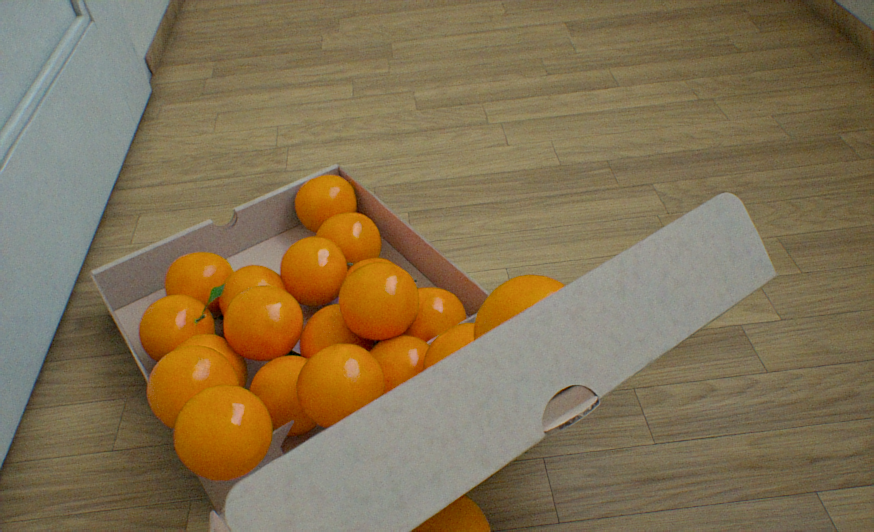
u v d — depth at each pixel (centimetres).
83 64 104.7
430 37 142.3
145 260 89.3
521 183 104.2
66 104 97.8
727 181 100.8
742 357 77.8
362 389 64.4
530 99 121.6
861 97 114.0
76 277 94.8
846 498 65.1
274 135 119.4
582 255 91.8
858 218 92.9
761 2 142.3
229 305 75.2
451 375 35.2
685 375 76.6
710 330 80.9
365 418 33.3
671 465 68.9
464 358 35.6
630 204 98.7
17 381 78.4
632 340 39.2
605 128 113.2
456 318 76.4
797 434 70.3
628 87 122.0
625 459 69.8
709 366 77.2
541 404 36.6
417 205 102.3
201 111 127.4
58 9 102.5
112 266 87.1
